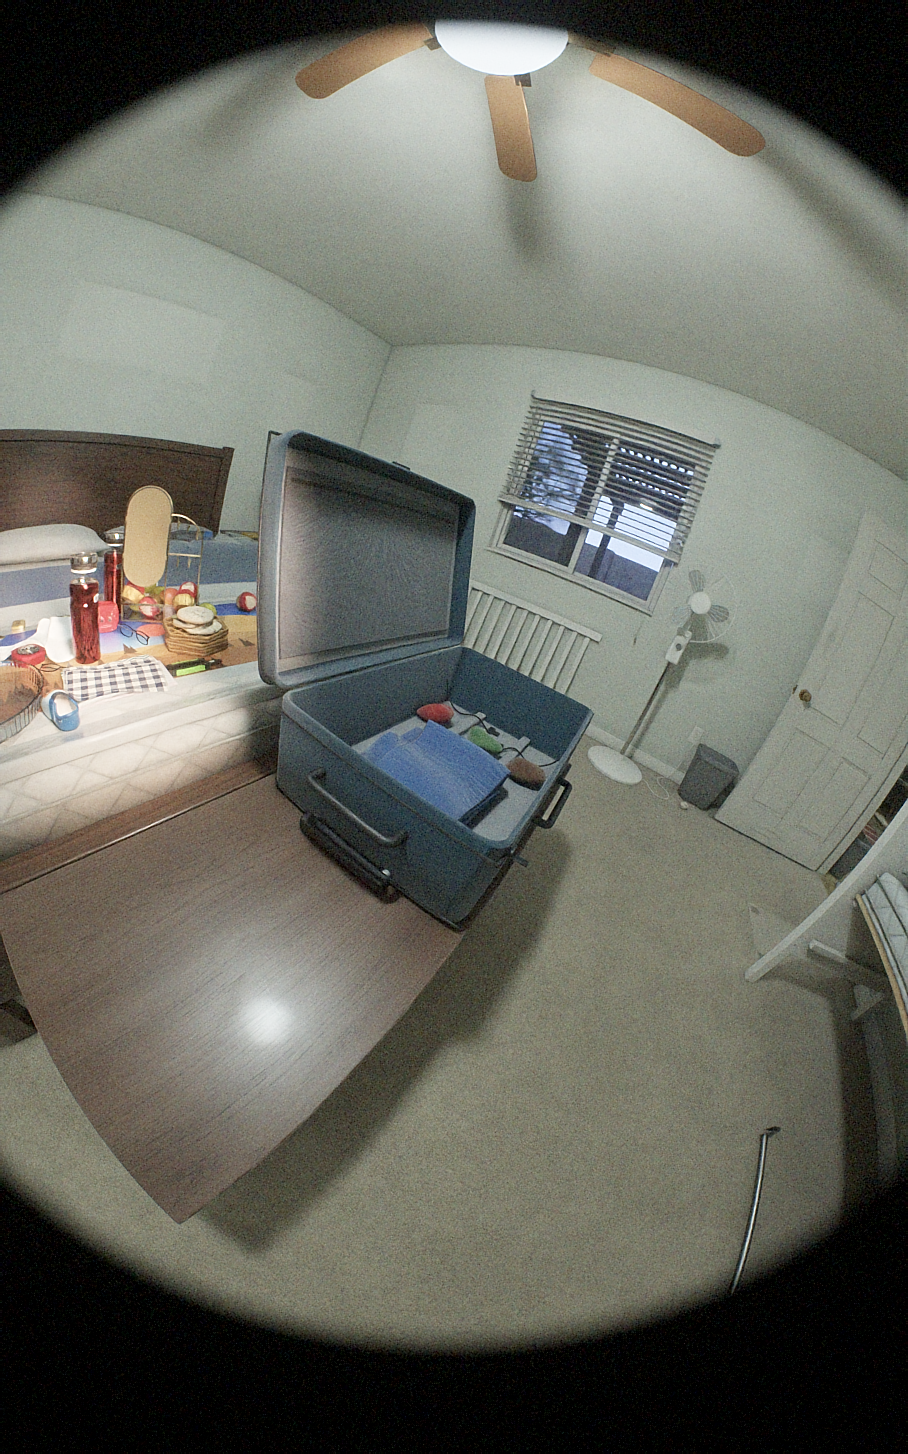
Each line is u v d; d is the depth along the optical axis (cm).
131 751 49.3
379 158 47.4
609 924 107.3
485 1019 70.9
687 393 159.3
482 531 251.1
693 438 165.8
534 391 200.5
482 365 216.7
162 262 80.3
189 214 60.4
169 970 28.7
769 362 101.1
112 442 125.7
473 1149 39.8
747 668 184.0
